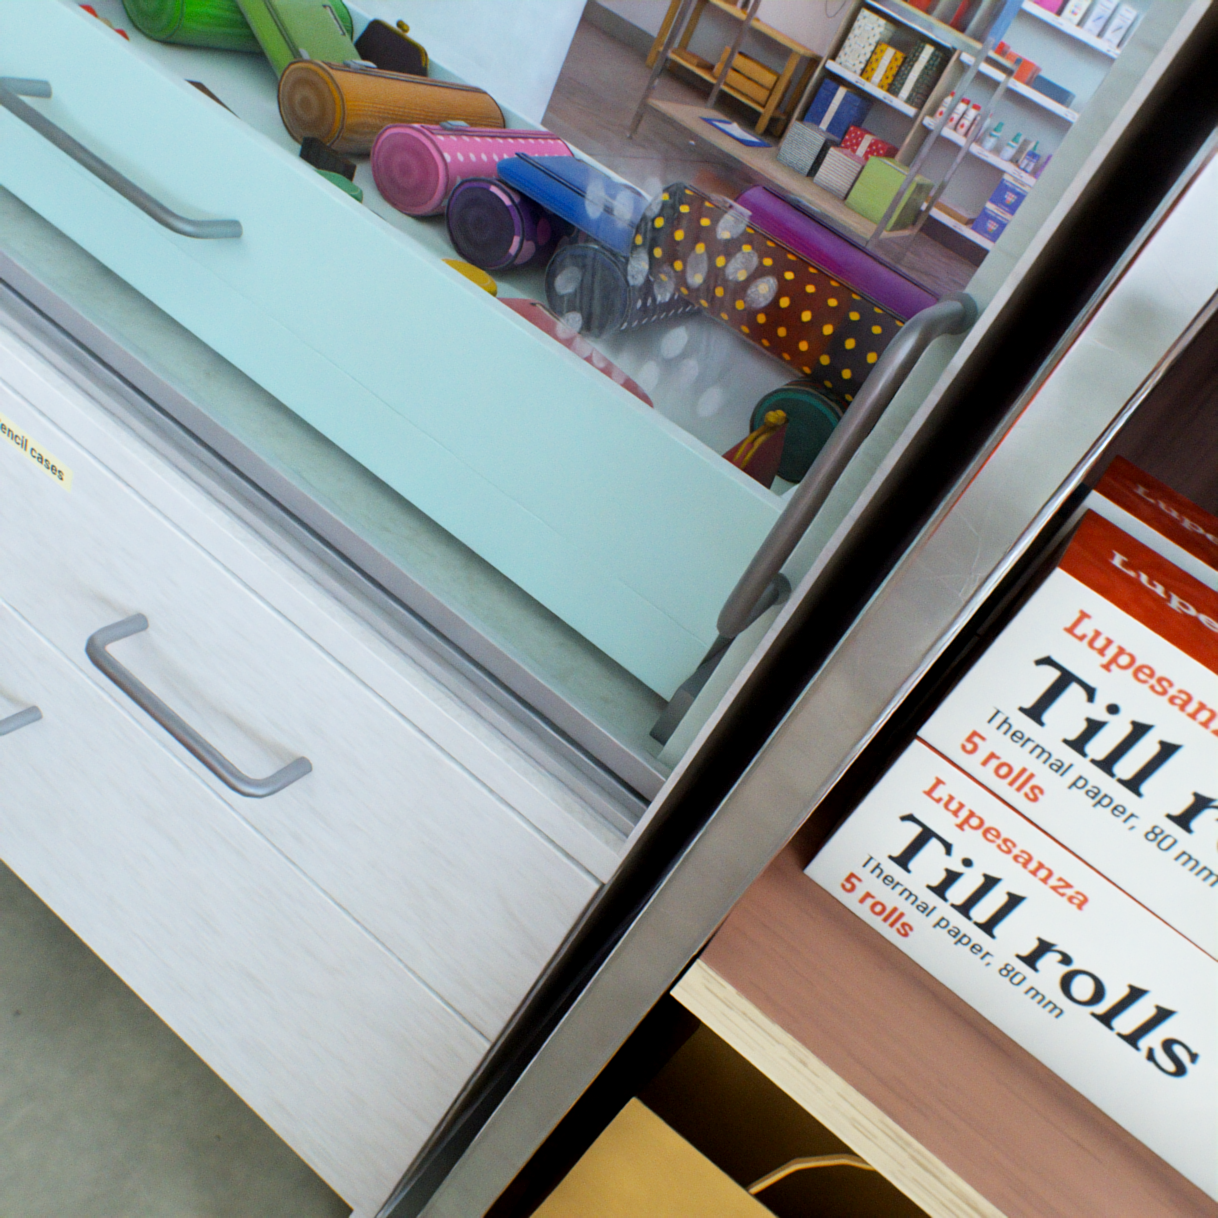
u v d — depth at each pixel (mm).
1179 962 367
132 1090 745
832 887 428
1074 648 351
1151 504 459
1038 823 377
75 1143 706
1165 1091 385
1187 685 337
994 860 389
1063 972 390
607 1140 487
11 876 826
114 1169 704
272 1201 730
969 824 389
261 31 868
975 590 278
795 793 327
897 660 295
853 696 306
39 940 797
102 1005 781
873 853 413
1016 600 408
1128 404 246
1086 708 356
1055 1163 372
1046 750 367
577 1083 423
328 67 790
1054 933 386
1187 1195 387
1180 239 230
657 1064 544
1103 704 352
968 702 376
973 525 273
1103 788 361
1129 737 351
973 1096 379
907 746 392
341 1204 747
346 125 796
